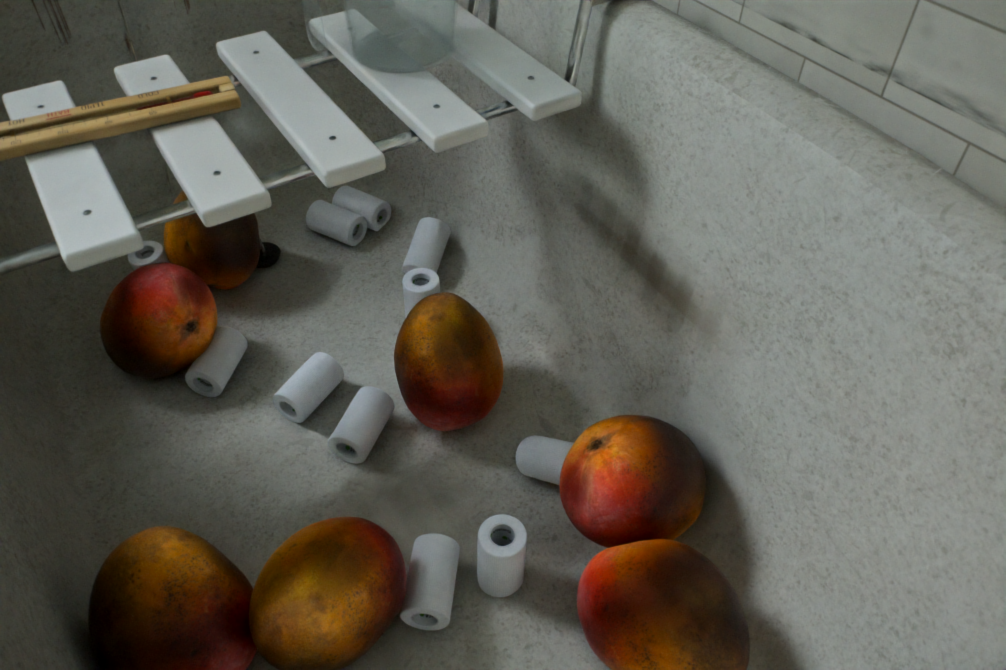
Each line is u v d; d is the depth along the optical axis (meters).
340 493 0.845
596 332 0.893
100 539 0.793
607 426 0.741
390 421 0.912
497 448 0.883
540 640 0.731
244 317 1.032
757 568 0.730
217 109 0.699
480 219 1.041
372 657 0.721
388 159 1.175
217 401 0.933
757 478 0.723
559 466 0.790
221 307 1.045
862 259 0.566
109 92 1.180
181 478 0.857
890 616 0.598
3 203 1.046
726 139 0.652
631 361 0.852
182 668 0.630
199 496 0.841
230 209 0.612
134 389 0.944
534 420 0.908
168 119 0.686
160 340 0.878
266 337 1.006
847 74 0.651
